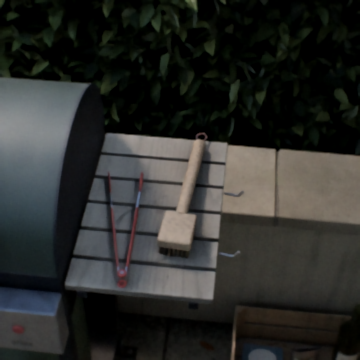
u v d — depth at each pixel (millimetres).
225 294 2095
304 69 1962
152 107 2215
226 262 1987
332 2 1923
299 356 2048
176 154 1470
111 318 1974
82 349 1703
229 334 2175
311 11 1920
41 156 1166
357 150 2181
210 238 1311
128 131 2429
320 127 2085
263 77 1963
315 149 2163
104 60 2142
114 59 2122
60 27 2029
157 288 1226
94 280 1236
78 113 1243
